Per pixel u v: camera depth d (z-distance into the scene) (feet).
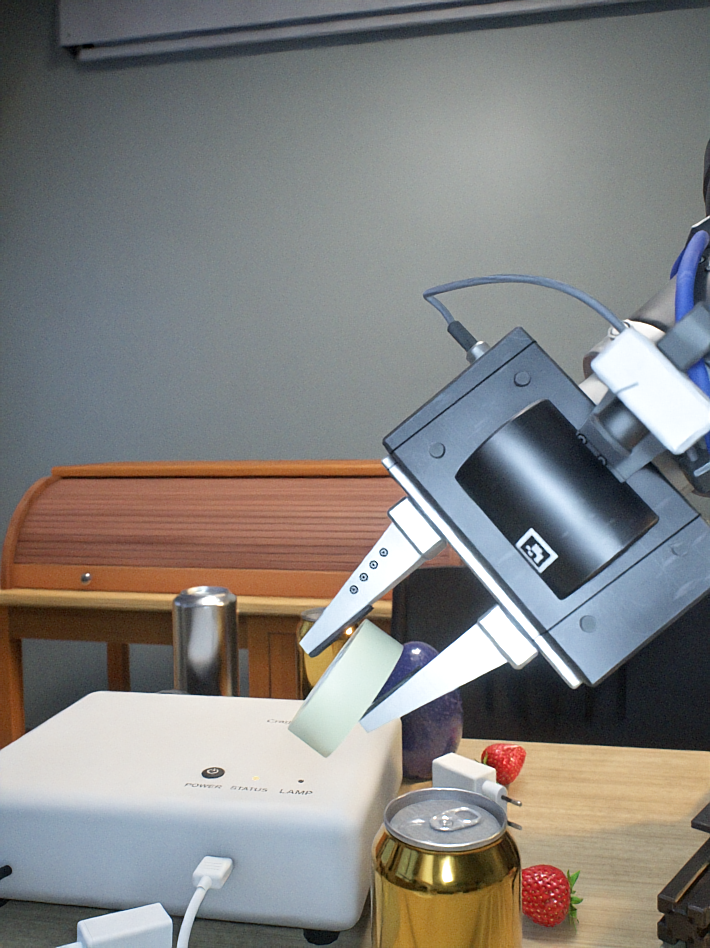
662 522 0.977
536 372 1.035
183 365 8.390
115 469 5.899
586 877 1.970
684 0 7.335
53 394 8.675
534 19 7.580
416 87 7.811
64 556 5.399
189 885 1.726
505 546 1.004
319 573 4.971
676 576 0.964
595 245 7.584
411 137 7.844
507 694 3.894
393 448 1.050
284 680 4.966
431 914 1.081
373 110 7.898
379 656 1.053
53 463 8.717
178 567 5.228
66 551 5.403
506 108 7.668
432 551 1.082
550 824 2.236
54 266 8.597
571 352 7.673
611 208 7.541
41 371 8.687
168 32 7.901
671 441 0.749
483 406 1.039
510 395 1.036
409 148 7.853
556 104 7.583
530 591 0.989
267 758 1.963
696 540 0.967
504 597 1.055
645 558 0.974
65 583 5.366
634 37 7.428
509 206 7.709
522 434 0.958
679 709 3.669
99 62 8.388
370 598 1.091
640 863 2.029
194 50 8.196
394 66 7.839
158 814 1.739
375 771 1.931
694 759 2.654
